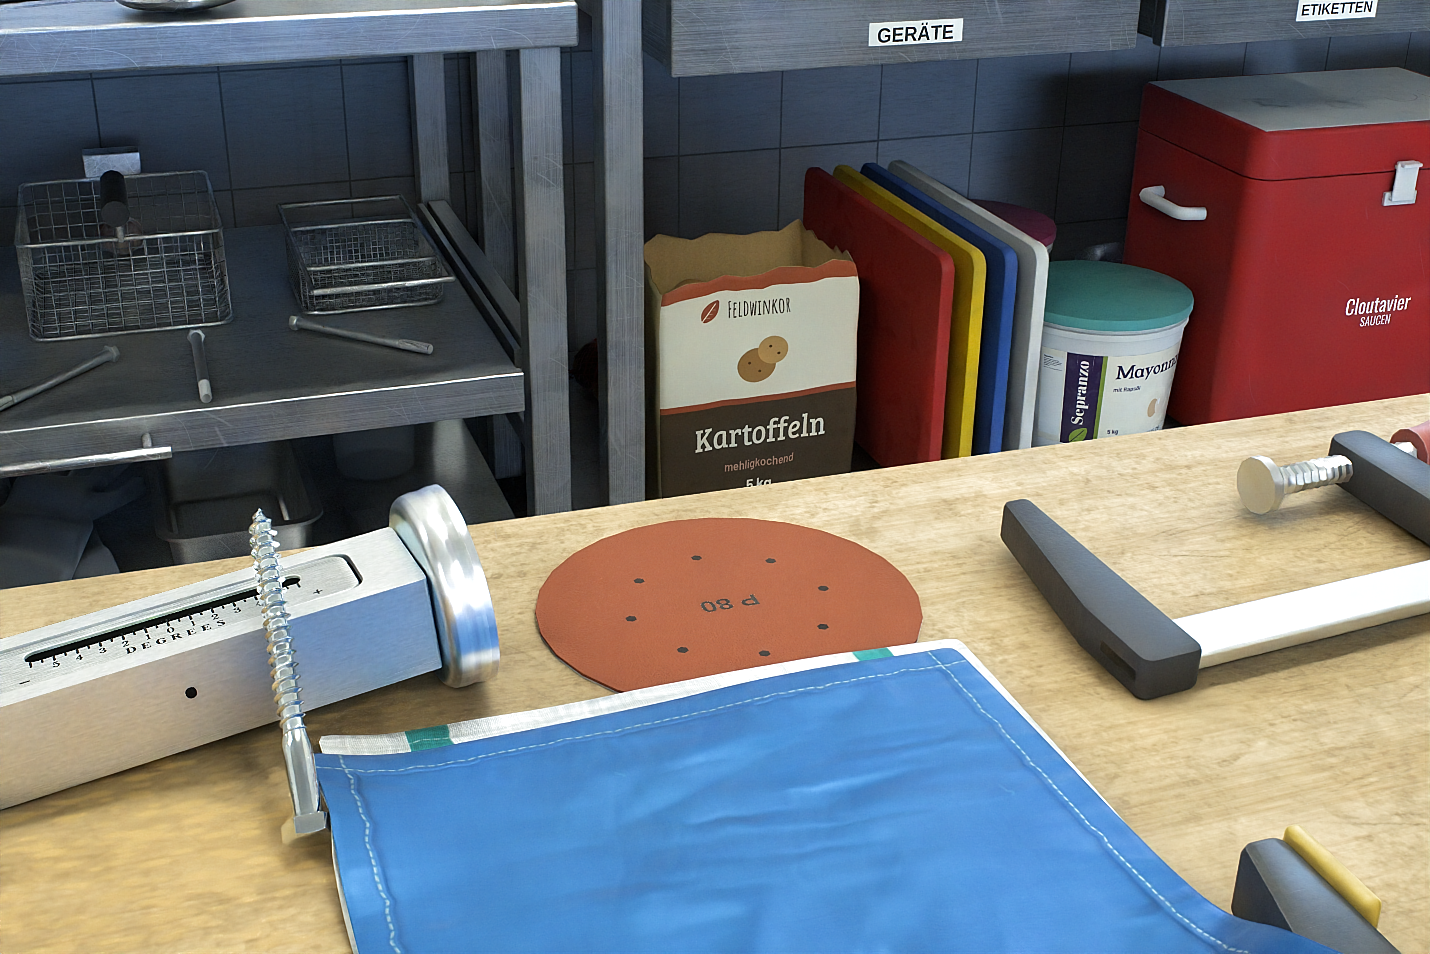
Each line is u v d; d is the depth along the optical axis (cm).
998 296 189.3
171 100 216.4
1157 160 218.8
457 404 168.5
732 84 239.7
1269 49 265.6
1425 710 50.9
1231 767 48.1
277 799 46.3
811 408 193.1
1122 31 175.7
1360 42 270.5
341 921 41.8
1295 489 62.1
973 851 44.0
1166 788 47.2
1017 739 48.7
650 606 55.7
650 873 43.1
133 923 41.7
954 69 249.7
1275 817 46.1
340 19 149.8
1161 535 61.0
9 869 43.5
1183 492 64.2
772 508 62.6
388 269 185.5
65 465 153.9
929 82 249.3
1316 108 208.4
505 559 58.8
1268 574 58.5
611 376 175.6
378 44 151.7
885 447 205.1
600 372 178.0
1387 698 51.5
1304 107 208.8
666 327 182.1
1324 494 64.2
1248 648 52.3
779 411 191.6
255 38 148.1
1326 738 49.5
